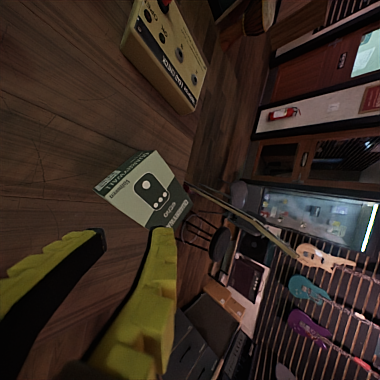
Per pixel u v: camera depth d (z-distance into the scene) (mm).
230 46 1361
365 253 1262
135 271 254
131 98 185
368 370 1308
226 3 1099
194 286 2071
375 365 1349
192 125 292
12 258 132
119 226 211
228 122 1818
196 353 1241
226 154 1975
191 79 208
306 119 2062
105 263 205
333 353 1546
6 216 123
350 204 1602
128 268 240
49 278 52
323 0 1849
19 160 123
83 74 143
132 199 154
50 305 52
